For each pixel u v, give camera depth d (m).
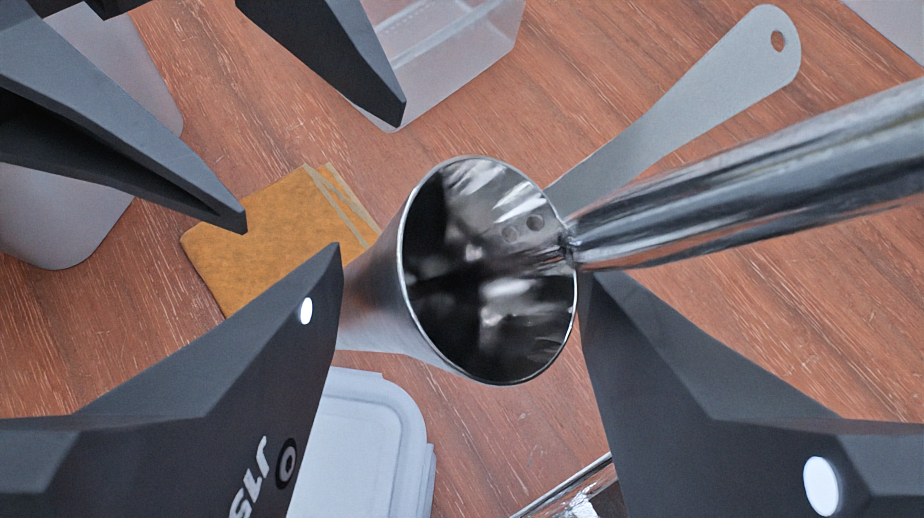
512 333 0.126
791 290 0.453
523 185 0.121
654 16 0.577
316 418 0.341
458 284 0.118
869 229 0.479
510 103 0.524
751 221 0.070
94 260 0.446
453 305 0.140
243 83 0.524
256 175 0.483
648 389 0.091
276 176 0.483
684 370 0.083
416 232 0.134
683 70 0.547
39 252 0.412
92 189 0.421
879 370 0.427
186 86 0.521
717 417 0.074
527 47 0.553
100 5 0.167
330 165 0.484
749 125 0.522
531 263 0.102
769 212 0.068
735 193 0.070
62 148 0.145
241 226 0.130
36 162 0.144
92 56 0.380
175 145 0.124
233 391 0.080
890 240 0.475
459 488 0.384
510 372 0.113
